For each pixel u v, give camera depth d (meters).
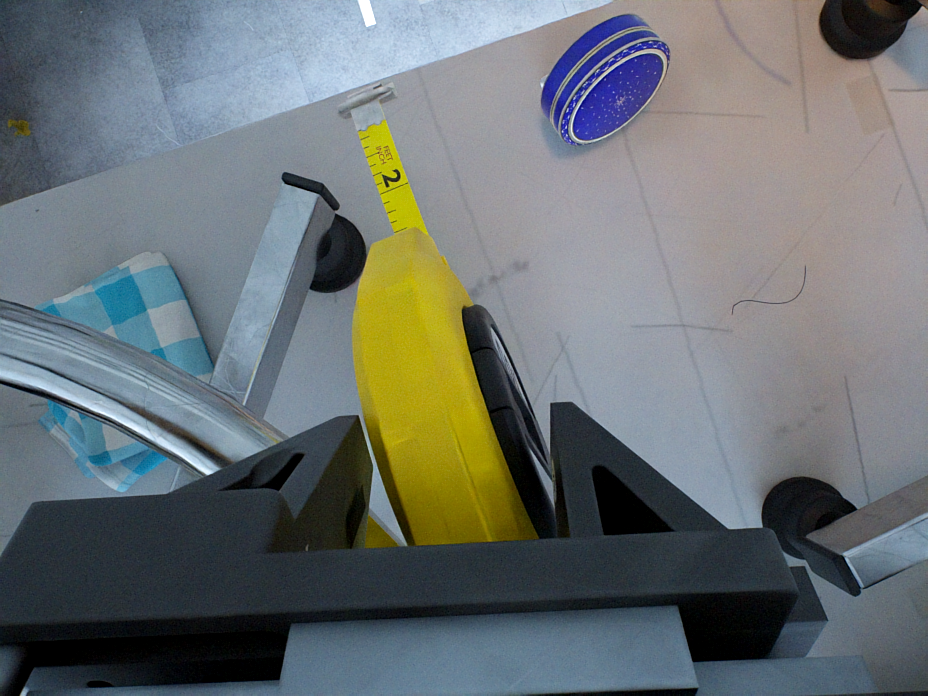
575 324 0.442
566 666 0.063
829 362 0.438
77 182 0.450
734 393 0.439
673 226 0.442
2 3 1.480
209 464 0.170
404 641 0.066
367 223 0.446
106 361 0.172
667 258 0.442
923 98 0.442
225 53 1.469
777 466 0.437
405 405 0.115
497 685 0.062
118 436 0.417
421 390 0.115
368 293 0.133
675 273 0.441
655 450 0.438
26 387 0.174
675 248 0.442
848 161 0.442
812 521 0.394
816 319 0.439
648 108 0.445
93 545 0.075
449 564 0.069
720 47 0.445
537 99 0.446
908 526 0.339
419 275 0.135
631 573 0.067
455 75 0.447
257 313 0.344
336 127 0.448
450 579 0.068
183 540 0.074
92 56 1.474
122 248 0.448
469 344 0.138
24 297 0.448
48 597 0.070
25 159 1.470
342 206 0.446
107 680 0.078
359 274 0.438
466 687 0.062
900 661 0.432
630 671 0.062
